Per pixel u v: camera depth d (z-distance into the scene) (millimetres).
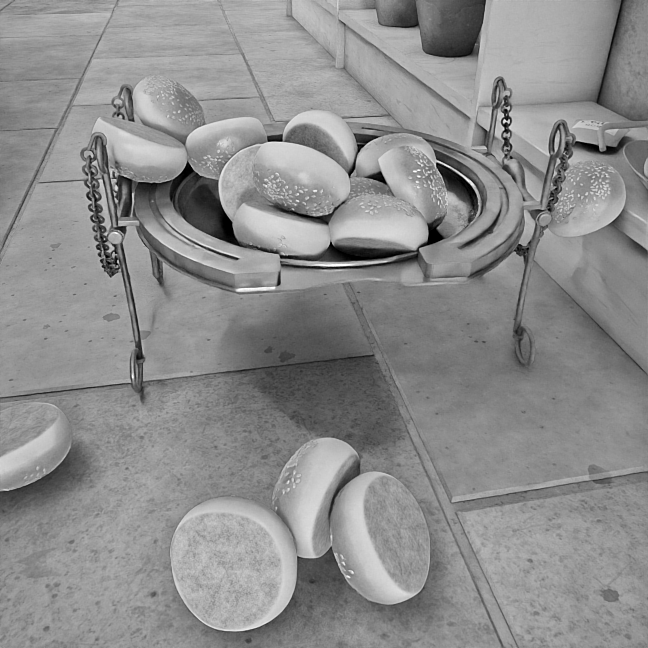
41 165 1060
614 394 580
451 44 1098
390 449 519
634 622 398
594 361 621
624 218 583
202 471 498
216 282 451
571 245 705
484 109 845
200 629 391
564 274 725
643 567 430
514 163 600
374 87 1393
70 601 406
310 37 2003
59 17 2277
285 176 472
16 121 1250
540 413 558
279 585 371
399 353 629
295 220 475
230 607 376
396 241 469
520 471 502
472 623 396
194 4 2577
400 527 402
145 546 441
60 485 485
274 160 473
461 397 575
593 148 718
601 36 838
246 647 382
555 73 854
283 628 392
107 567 427
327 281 454
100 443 522
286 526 390
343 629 392
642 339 604
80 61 1694
